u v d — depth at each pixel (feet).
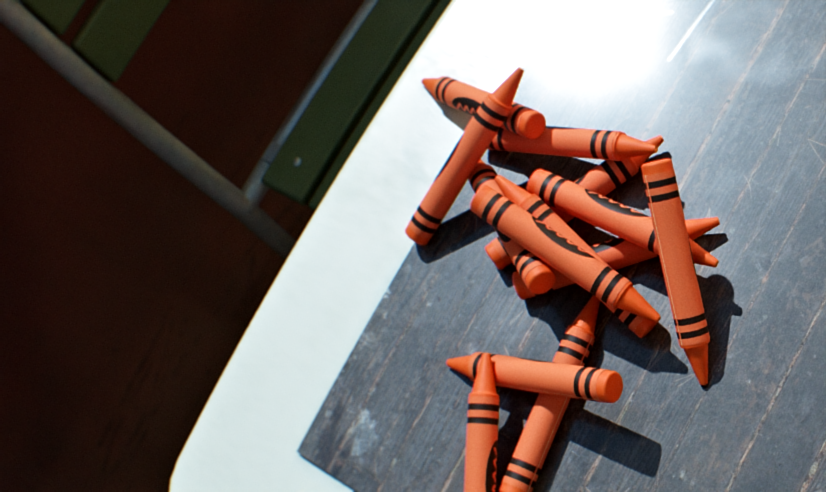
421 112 1.986
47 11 2.388
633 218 1.748
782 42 1.929
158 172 3.618
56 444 3.587
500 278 1.845
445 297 1.846
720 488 1.689
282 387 1.840
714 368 1.751
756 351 1.752
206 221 3.955
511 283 1.840
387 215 1.924
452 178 1.818
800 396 1.721
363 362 1.826
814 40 1.923
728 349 1.759
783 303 1.773
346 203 1.943
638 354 1.773
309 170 3.130
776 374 1.737
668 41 1.958
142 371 3.921
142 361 3.902
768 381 1.735
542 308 1.818
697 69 1.931
